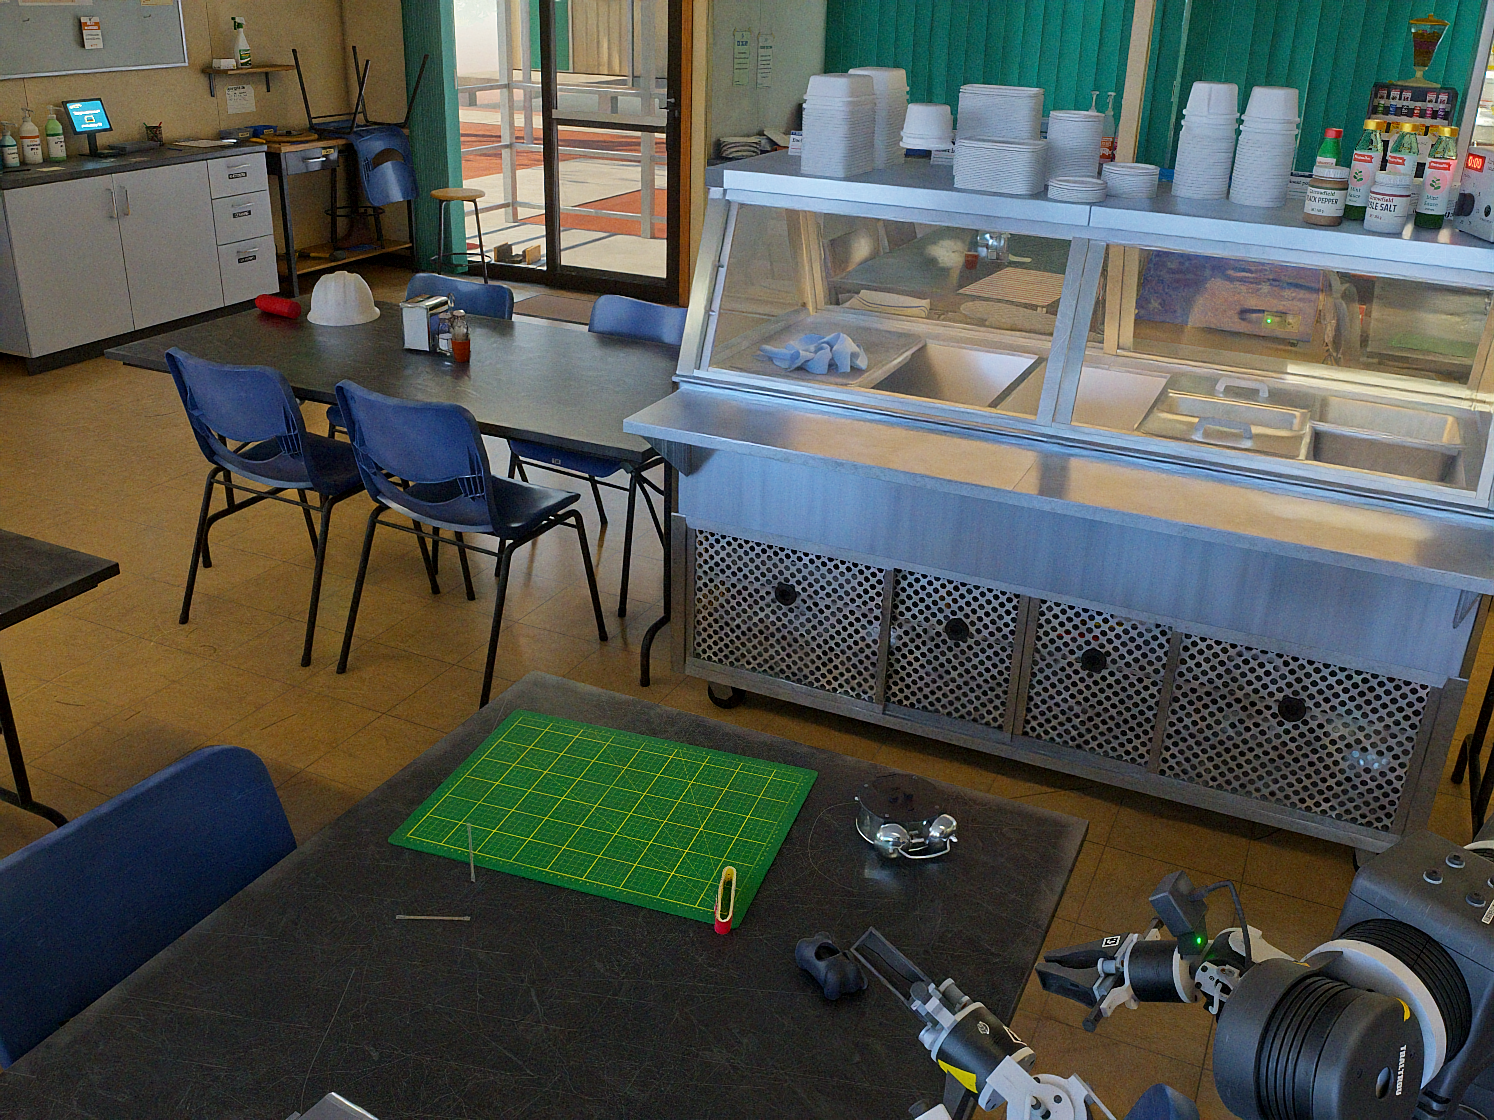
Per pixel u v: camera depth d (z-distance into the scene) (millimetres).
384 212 8002
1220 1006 1165
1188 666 2912
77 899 1558
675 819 1750
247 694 3457
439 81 7591
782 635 3305
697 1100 1313
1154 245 2670
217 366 3389
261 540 4382
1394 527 2401
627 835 1714
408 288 4438
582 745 1910
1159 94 7645
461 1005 1424
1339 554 2293
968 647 3243
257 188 6969
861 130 2951
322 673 3574
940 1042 977
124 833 1616
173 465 5008
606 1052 1369
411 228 8165
